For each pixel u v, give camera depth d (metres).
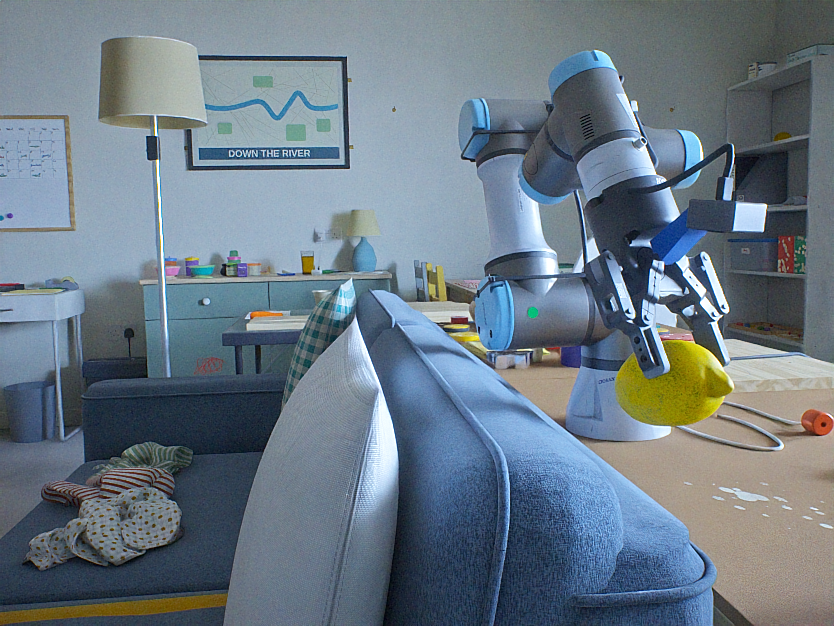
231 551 1.303
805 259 3.785
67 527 1.301
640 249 0.644
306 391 0.625
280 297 3.792
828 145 3.659
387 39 4.169
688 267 0.682
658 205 0.639
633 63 4.343
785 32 4.323
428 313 2.317
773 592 0.518
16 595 1.192
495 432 0.523
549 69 4.289
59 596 1.196
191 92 2.155
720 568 0.557
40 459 3.507
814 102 3.631
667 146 0.783
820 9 4.013
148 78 2.077
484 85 4.254
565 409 1.069
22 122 3.974
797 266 3.854
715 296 0.672
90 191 4.058
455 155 4.270
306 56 4.105
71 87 4.000
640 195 0.641
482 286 0.911
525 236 0.909
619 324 0.610
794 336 3.975
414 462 0.558
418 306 2.507
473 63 4.236
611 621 0.441
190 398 1.964
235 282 3.779
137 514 1.365
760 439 0.897
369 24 4.151
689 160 0.789
